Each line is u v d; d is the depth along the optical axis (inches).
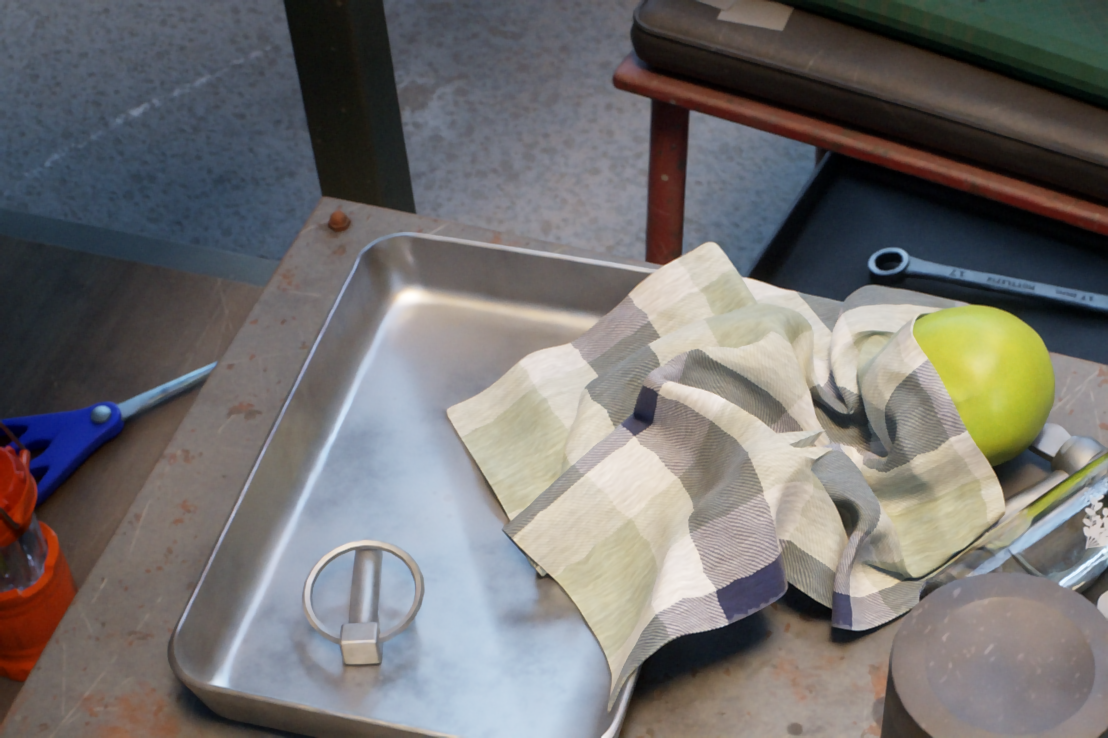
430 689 32.28
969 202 59.84
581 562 33.33
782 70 44.76
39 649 45.34
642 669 32.69
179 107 70.27
